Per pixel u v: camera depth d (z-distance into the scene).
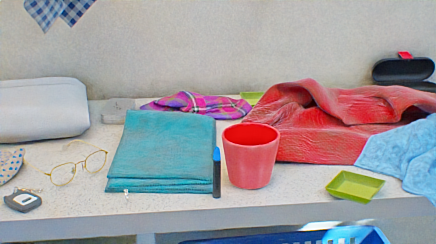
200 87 1.571
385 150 1.222
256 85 1.587
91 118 1.437
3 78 1.500
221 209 1.075
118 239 1.724
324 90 1.389
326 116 1.373
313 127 1.360
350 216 1.114
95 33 1.482
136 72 1.534
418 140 1.185
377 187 1.128
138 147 1.244
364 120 1.371
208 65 1.550
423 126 1.194
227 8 1.497
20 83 1.415
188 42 1.519
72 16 1.274
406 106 1.324
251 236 1.655
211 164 1.191
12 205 1.062
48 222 1.044
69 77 1.470
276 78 1.586
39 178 1.170
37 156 1.255
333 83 1.612
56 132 1.301
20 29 1.457
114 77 1.533
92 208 1.072
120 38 1.495
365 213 1.115
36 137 1.301
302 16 1.528
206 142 1.281
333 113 1.354
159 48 1.517
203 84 1.569
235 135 1.172
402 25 1.570
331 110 1.358
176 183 1.122
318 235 1.680
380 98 1.415
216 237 1.761
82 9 1.265
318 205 1.096
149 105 1.495
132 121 1.328
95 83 1.533
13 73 1.498
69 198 1.103
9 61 1.485
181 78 1.555
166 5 1.476
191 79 1.559
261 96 1.425
